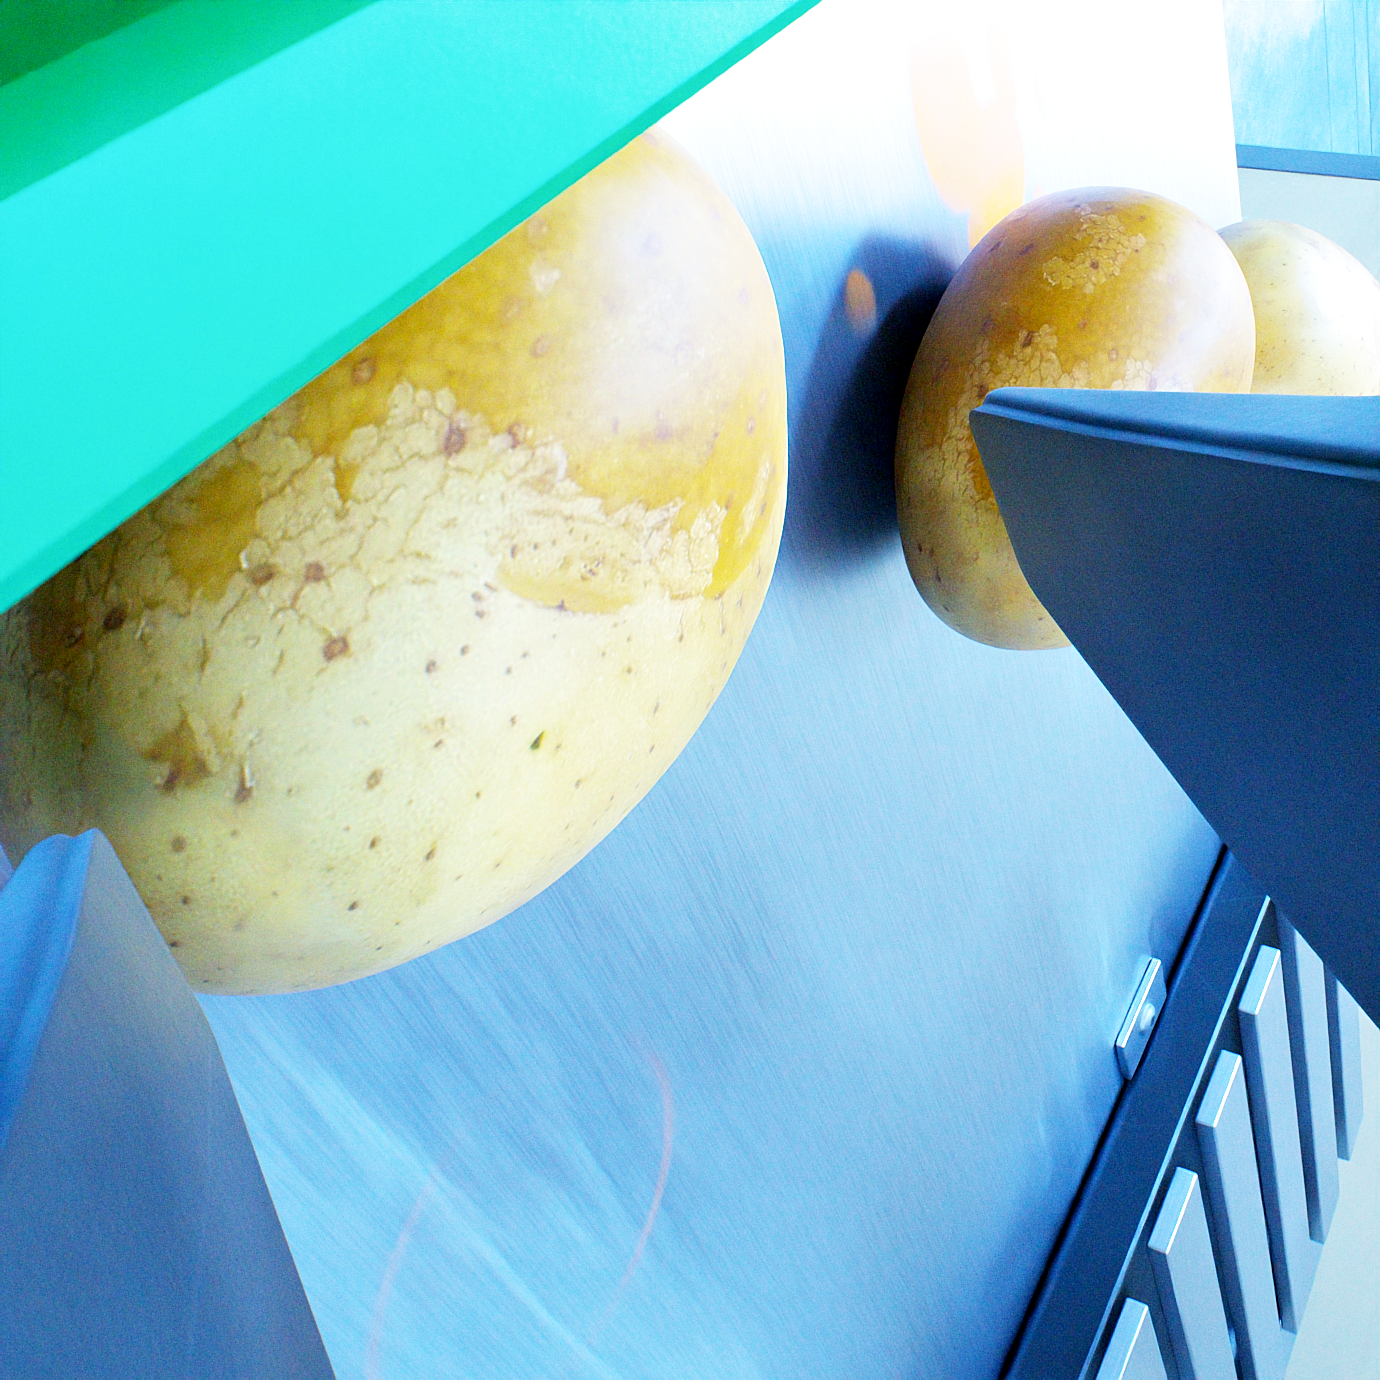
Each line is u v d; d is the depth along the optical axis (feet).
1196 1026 1.497
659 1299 0.793
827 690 0.871
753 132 0.739
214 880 0.347
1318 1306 2.614
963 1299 1.174
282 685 0.348
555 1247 0.709
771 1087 0.870
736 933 0.817
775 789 0.834
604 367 0.388
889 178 0.859
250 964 0.362
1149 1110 1.432
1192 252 0.822
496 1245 0.670
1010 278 0.813
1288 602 0.214
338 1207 0.583
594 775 0.412
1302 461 0.202
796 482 0.814
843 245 0.825
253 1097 0.540
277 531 0.349
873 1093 0.989
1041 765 1.174
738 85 0.724
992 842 1.109
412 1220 0.621
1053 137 1.046
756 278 0.440
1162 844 1.477
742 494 0.437
